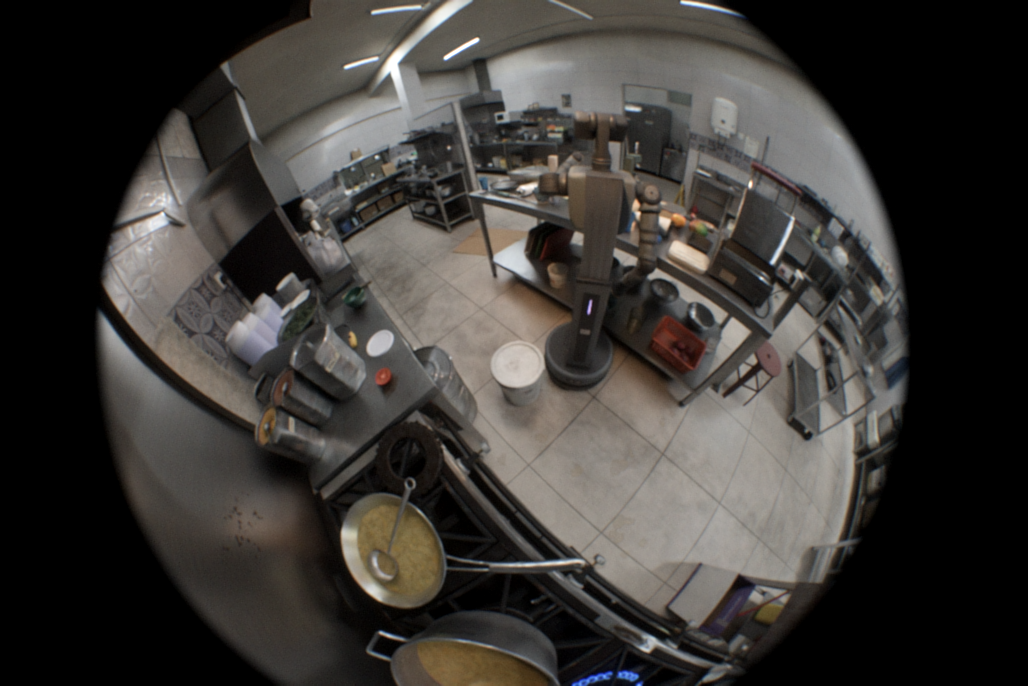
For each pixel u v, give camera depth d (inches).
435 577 13.78
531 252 77.48
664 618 16.29
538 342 67.91
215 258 18.16
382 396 26.83
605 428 50.36
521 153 166.88
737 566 17.87
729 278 24.63
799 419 27.61
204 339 12.50
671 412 48.52
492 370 48.85
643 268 28.81
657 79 50.28
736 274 23.15
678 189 141.16
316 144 98.55
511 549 15.82
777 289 62.40
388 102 110.78
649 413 49.90
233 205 16.55
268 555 7.46
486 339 71.57
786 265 54.23
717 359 53.03
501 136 171.51
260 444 15.22
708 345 43.85
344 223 150.12
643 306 58.79
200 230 12.53
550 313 73.69
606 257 28.05
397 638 6.46
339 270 41.50
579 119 18.22
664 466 41.56
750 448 35.35
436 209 126.69
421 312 84.06
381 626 10.00
